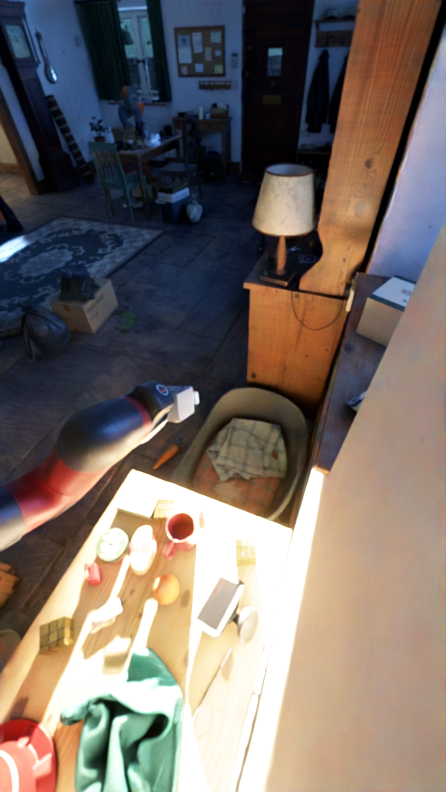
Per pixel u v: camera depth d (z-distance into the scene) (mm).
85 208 4721
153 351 2475
